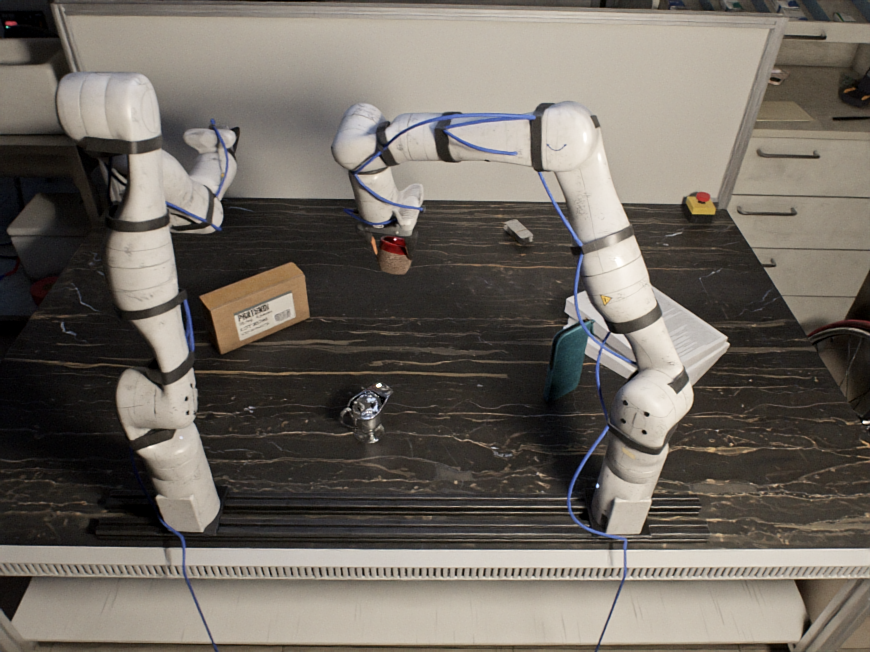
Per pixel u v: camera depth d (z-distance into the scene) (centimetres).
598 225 97.5
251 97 192.0
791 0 214.4
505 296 177.0
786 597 166.0
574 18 176.5
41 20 362.4
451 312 171.5
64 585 164.4
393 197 116.5
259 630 157.3
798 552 121.9
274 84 189.7
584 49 184.3
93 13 174.1
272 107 193.9
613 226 97.0
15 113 202.6
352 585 166.4
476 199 213.6
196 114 195.0
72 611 159.5
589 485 132.1
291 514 125.3
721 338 151.8
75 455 134.8
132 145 83.5
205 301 151.7
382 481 131.8
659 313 100.0
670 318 156.8
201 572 119.5
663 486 132.2
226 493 124.6
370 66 186.8
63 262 256.6
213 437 139.2
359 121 102.9
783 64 251.0
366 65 186.6
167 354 96.7
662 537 121.2
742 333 167.7
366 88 190.7
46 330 163.1
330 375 153.6
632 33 181.6
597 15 175.8
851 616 140.7
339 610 161.5
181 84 189.4
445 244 194.8
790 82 237.5
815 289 247.1
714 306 175.6
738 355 161.5
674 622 160.8
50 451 135.4
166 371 97.3
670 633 158.7
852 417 146.9
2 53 214.0
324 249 191.6
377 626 158.7
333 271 183.7
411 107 194.3
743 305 176.2
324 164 205.4
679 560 120.4
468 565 118.9
